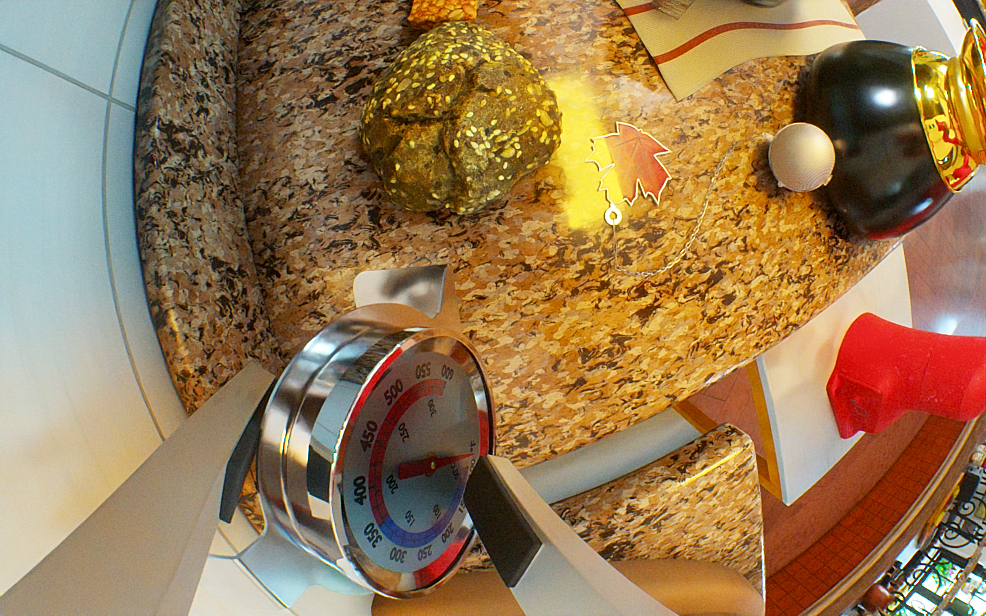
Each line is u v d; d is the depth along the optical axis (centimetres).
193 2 10.8
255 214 16.2
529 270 19.7
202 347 9.2
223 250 13.0
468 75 16.5
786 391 35.9
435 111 15.4
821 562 100.4
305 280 16.6
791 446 35.3
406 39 19.7
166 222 9.0
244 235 15.3
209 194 12.7
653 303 21.1
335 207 17.6
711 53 24.6
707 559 17.3
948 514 142.8
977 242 199.6
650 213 21.8
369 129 16.1
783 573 107.5
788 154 21.1
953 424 128.9
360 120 16.7
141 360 6.0
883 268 42.9
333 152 17.9
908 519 85.5
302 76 17.8
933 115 16.0
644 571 15.0
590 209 20.9
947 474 93.8
